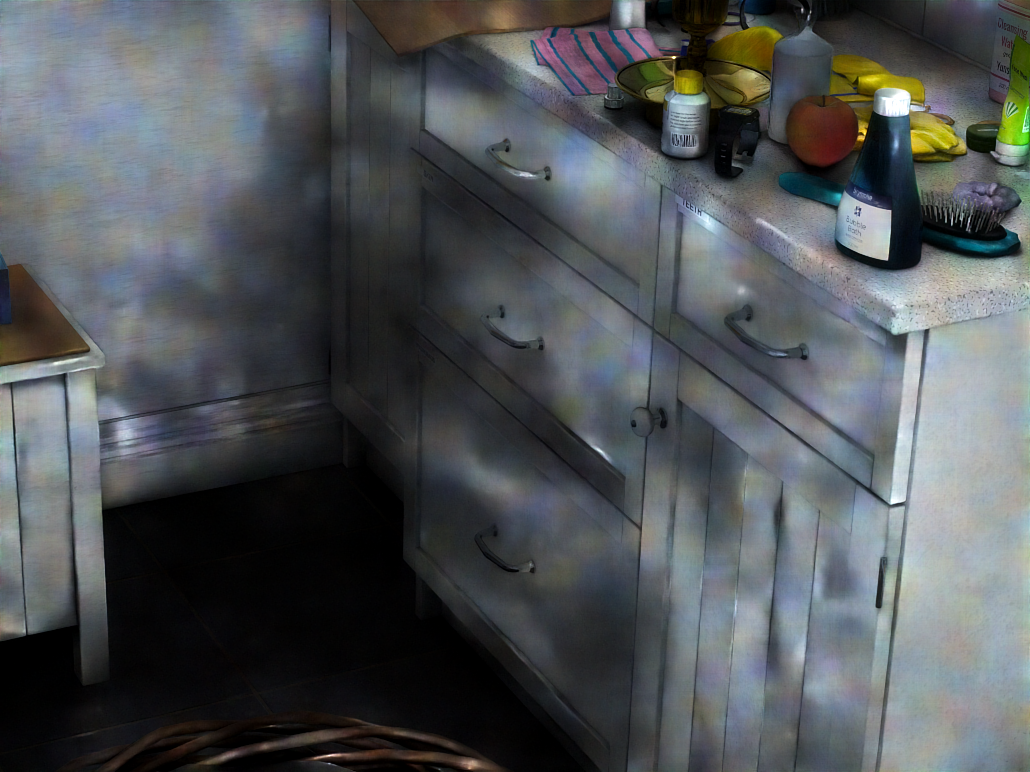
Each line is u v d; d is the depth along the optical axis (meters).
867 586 2.199
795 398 2.267
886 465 2.139
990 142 2.382
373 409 3.422
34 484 2.908
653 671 2.601
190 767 2.207
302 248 3.460
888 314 2.050
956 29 2.668
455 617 3.186
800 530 2.300
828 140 2.297
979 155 2.384
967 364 2.119
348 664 3.112
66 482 2.927
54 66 3.184
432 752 2.204
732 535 2.416
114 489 3.455
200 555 3.353
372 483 3.559
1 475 2.883
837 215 2.141
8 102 3.175
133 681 3.059
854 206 2.112
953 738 2.300
